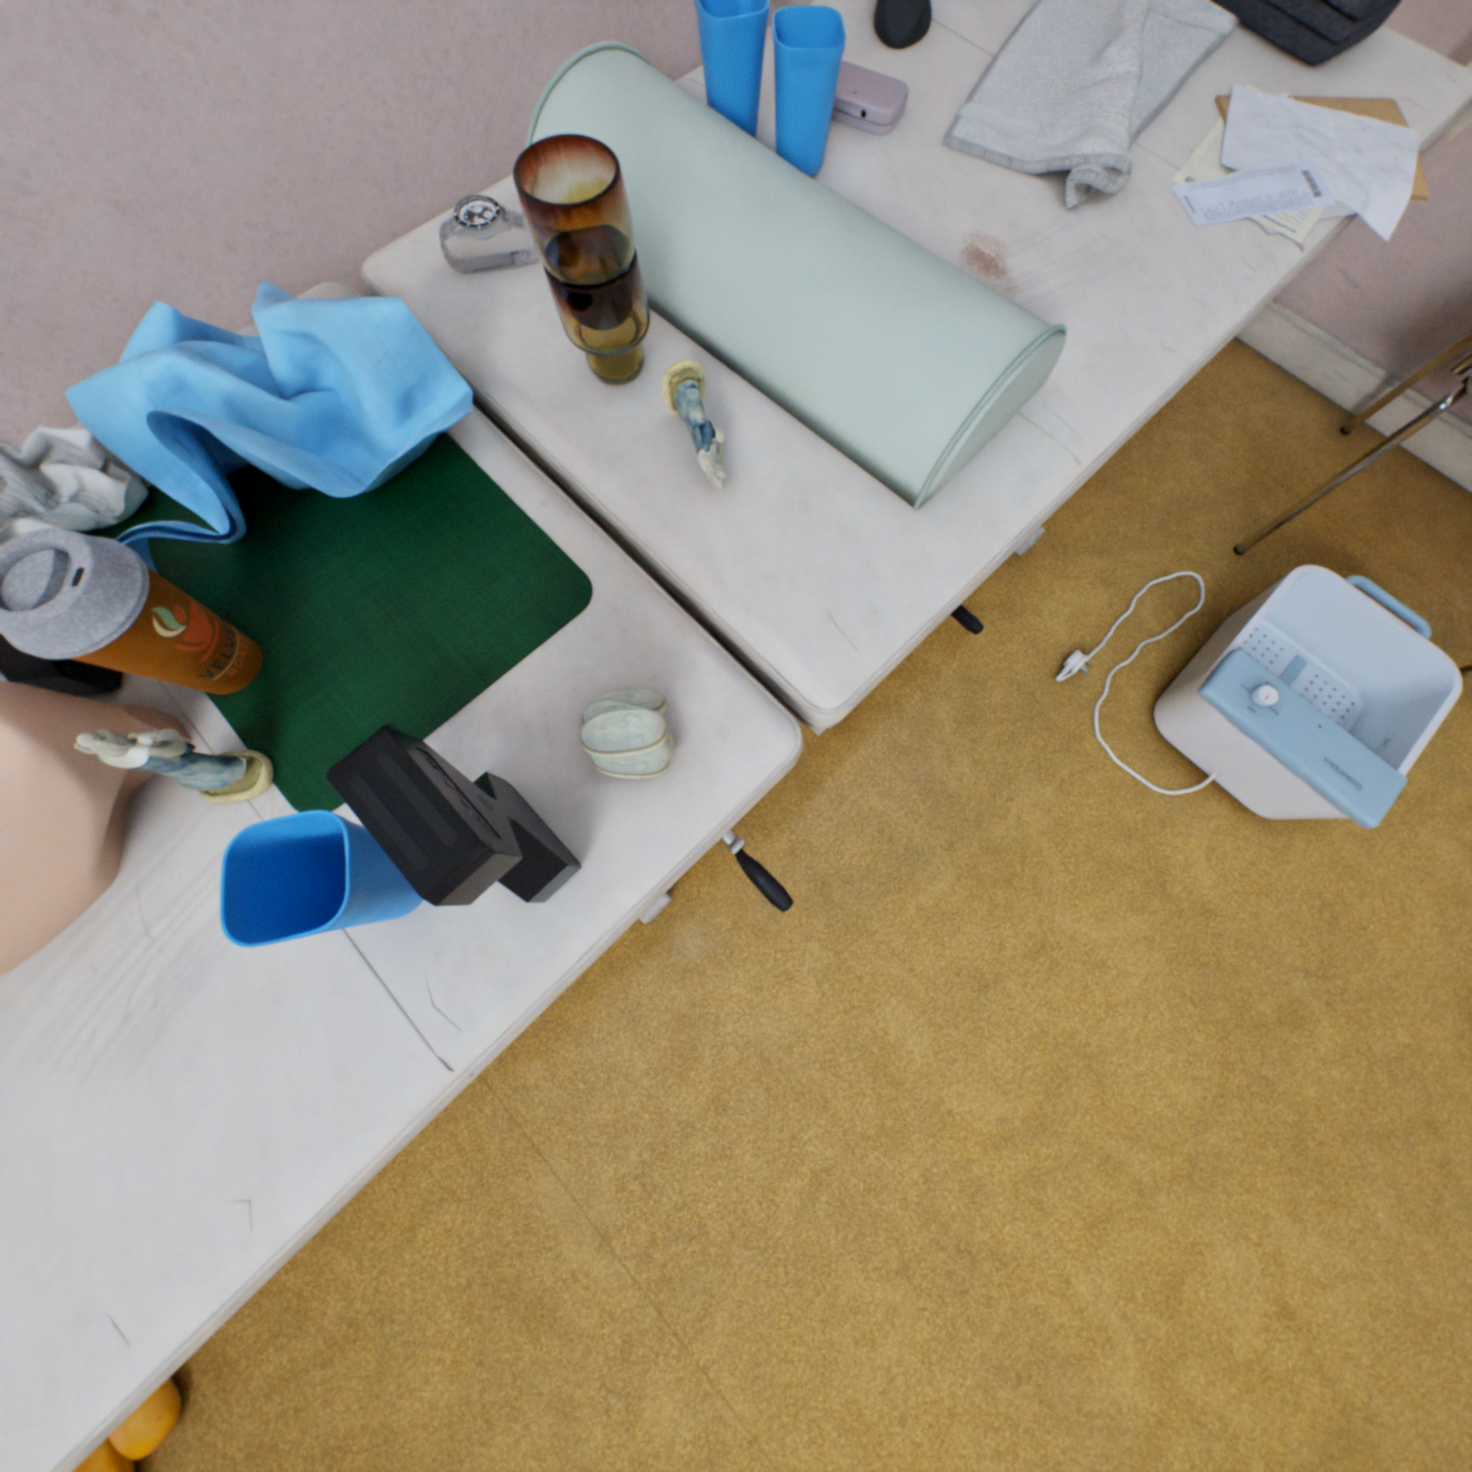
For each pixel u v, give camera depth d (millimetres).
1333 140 623
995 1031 952
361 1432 790
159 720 396
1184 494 1267
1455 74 670
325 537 459
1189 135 628
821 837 1035
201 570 448
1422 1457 809
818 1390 814
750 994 959
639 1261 852
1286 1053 952
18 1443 302
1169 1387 825
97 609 313
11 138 458
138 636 336
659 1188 878
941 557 469
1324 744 905
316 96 558
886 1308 843
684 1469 787
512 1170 881
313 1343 816
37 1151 339
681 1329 830
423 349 446
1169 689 1085
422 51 588
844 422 472
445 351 528
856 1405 811
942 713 1108
